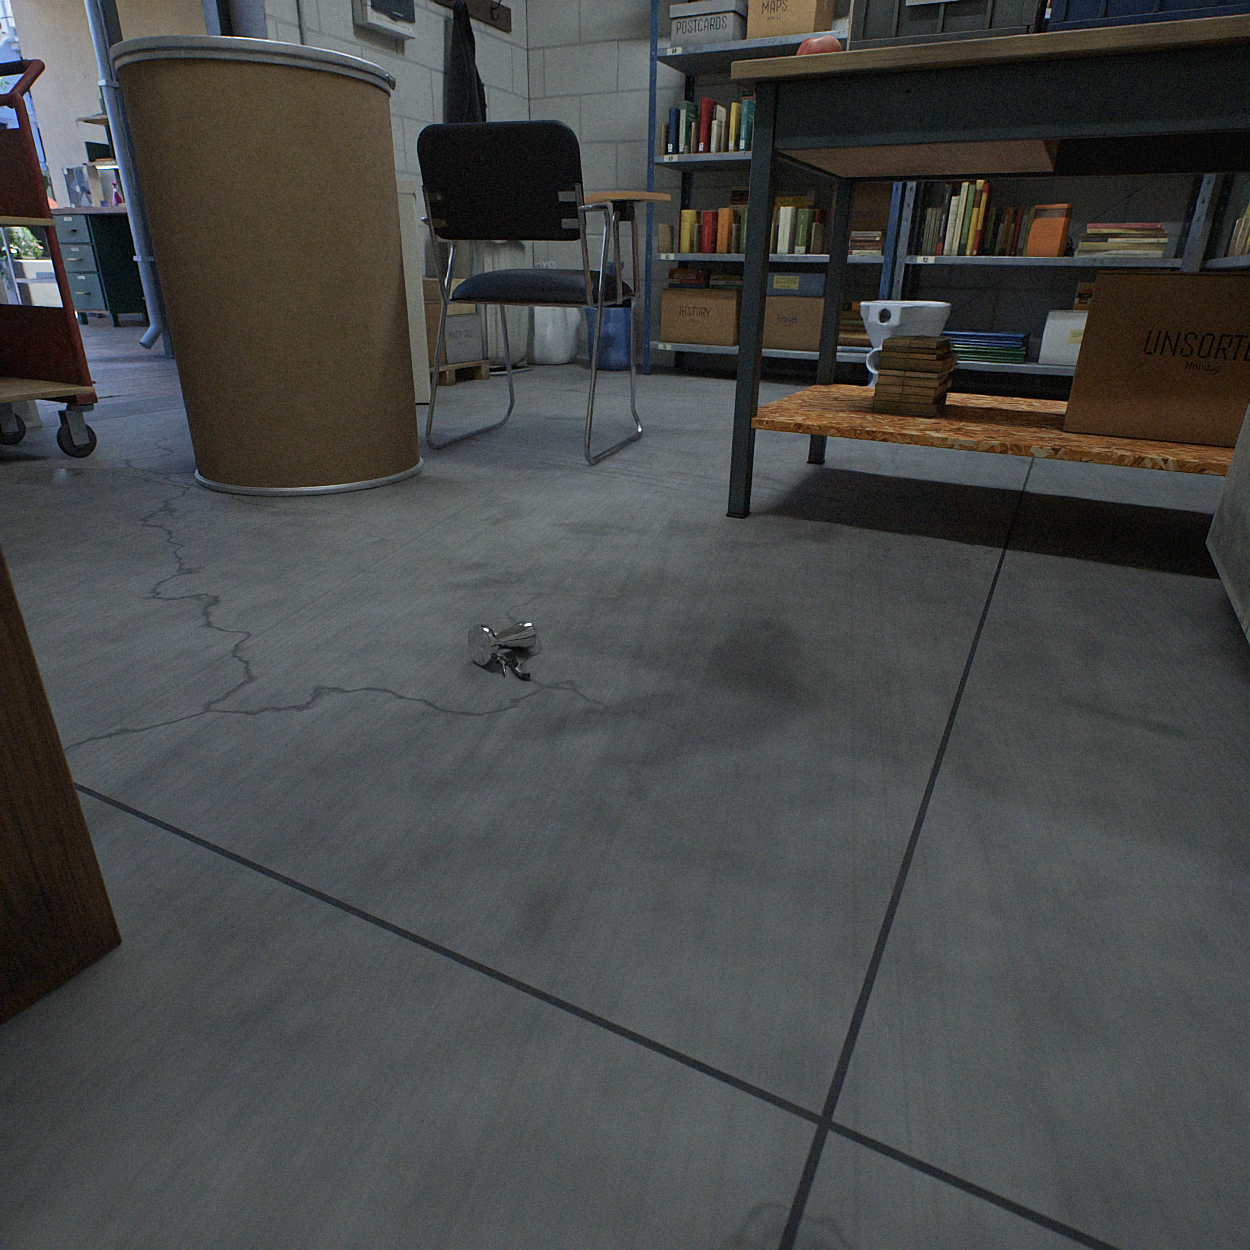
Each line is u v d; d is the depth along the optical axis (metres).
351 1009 0.616
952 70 1.393
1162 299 1.509
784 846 0.799
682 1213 0.487
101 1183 0.497
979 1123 0.542
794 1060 0.583
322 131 1.724
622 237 4.568
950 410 1.906
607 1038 0.597
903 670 1.157
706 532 1.748
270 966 0.652
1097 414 1.621
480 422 2.923
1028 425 1.734
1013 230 3.598
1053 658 1.202
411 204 2.979
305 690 1.073
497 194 2.119
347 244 1.830
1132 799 0.881
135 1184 0.497
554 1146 0.523
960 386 4.059
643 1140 0.527
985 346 3.597
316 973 0.647
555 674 1.128
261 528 1.720
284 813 0.833
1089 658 1.204
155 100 1.659
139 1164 0.508
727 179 4.211
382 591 1.402
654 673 1.136
